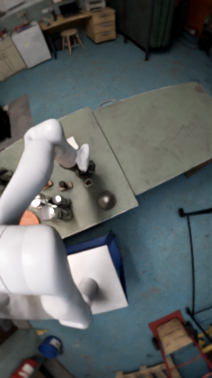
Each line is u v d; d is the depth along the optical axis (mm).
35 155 267
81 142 794
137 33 1786
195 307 1337
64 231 707
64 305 204
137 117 818
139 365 1165
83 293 520
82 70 2138
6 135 1849
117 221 1628
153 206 1635
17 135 1941
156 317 1357
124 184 735
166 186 1669
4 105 2119
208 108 812
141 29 1635
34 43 1797
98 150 779
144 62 2113
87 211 720
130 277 1493
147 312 1382
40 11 1466
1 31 1384
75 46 2353
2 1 861
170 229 1571
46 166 274
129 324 1359
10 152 818
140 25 1579
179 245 1527
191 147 763
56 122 355
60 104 1998
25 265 131
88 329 1367
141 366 1144
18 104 2078
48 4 1379
